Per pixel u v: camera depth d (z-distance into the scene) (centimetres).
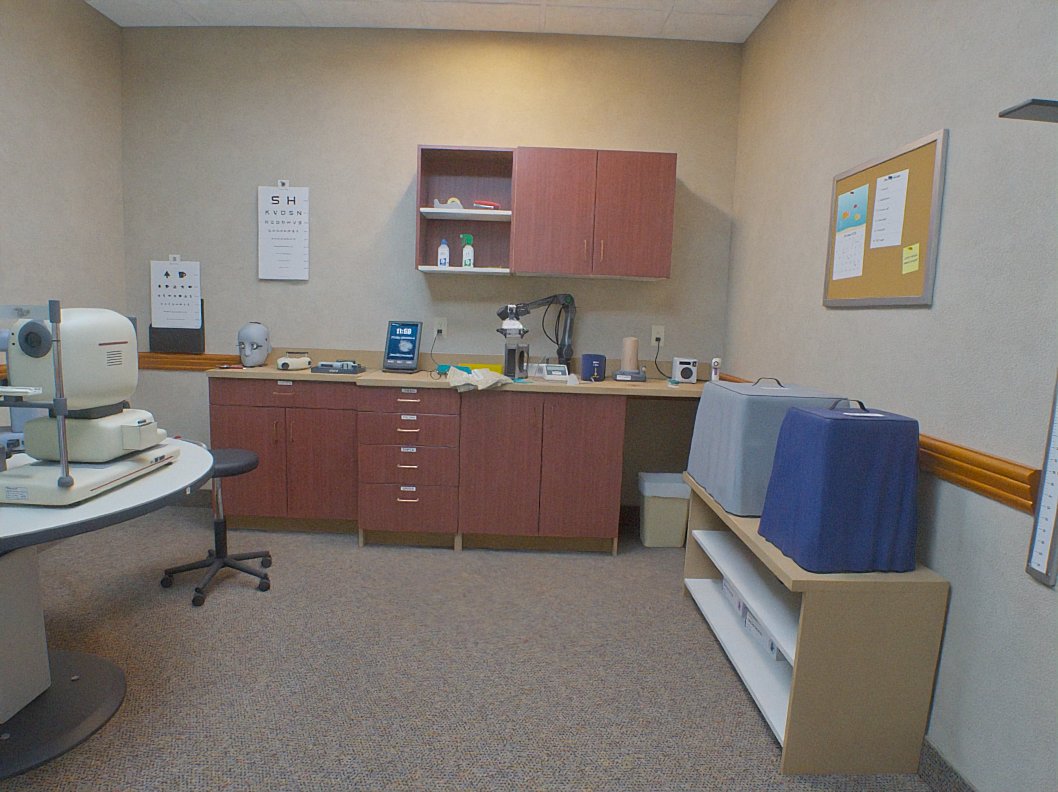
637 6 293.3
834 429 156.6
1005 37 141.3
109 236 329.5
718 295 347.5
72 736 161.2
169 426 357.1
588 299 347.7
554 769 163.1
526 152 306.9
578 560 307.6
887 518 159.7
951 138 161.5
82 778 149.6
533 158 307.3
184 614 236.4
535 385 298.7
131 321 167.6
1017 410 137.1
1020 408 136.2
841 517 158.6
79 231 305.7
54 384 144.5
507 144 336.1
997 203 144.6
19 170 264.4
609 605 260.2
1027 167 135.1
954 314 159.6
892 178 187.1
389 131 335.0
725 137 335.7
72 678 183.8
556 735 176.9
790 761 162.1
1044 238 130.3
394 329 335.0
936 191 165.2
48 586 252.1
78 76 297.0
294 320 348.9
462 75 331.0
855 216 208.8
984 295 148.7
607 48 329.2
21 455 183.6
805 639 157.1
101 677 186.8
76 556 283.9
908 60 180.7
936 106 167.7
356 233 342.4
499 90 332.2
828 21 231.8
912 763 162.4
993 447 144.2
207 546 304.9
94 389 150.5
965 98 155.8
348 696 191.1
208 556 281.7
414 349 331.1
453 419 302.9
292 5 301.8
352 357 349.9
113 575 266.5
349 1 297.2
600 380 323.8
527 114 333.9
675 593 273.6
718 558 234.3
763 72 298.7
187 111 333.0
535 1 292.7
